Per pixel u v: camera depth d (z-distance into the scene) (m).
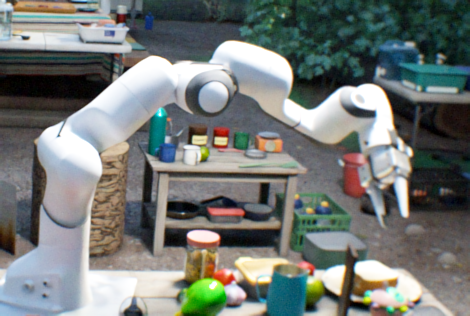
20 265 1.919
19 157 5.973
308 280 1.986
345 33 9.548
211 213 4.357
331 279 2.136
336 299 2.050
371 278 2.048
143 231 4.648
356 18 9.248
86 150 1.788
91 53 6.860
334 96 2.034
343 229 4.521
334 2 9.589
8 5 6.019
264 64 1.916
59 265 1.881
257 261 2.136
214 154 4.472
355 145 6.892
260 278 2.028
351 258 1.884
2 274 2.100
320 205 4.617
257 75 1.911
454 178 6.036
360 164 5.386
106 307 1.918
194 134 4.552
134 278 2.128
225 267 4.193
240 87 1.927
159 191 4.216
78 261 1.894
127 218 4.839
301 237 4.475
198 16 15.938
